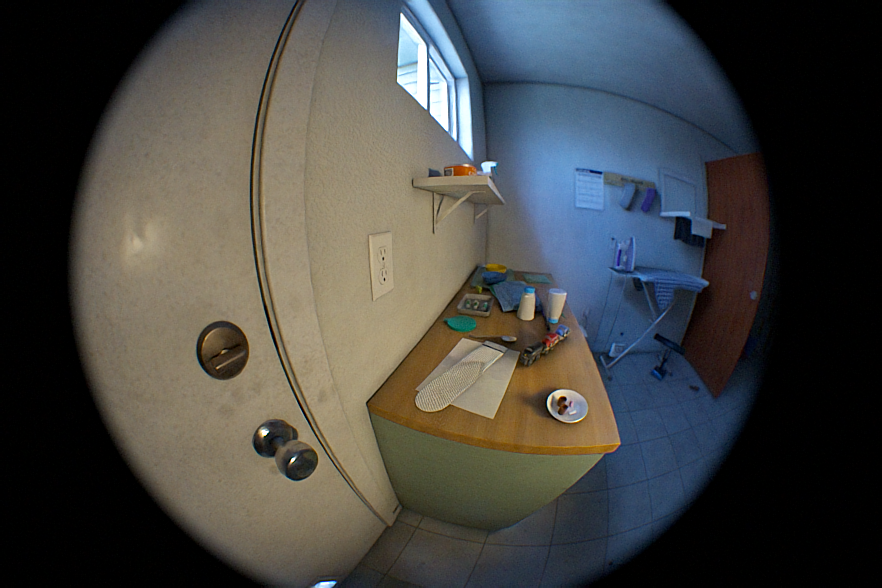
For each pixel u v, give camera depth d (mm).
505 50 944
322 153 234
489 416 324
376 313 389
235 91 104
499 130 1539
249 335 168
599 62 701
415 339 569
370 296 369
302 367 219
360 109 279
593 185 1332
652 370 1033
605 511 261
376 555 282
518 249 1719
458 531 423
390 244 406
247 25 65
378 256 372
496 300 861
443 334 622
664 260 1137
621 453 550
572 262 1553
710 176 586
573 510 366
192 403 89
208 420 99
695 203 826
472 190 532
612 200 1292
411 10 442
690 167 763
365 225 339
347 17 176
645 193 1124
